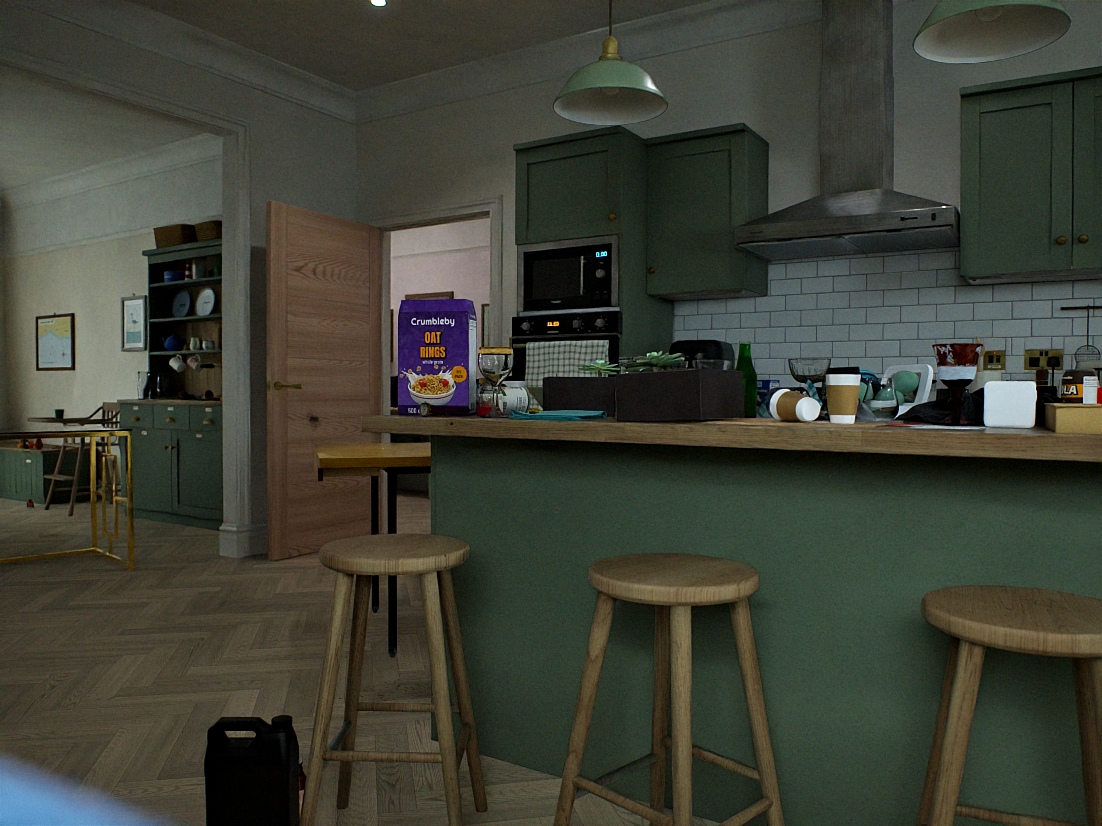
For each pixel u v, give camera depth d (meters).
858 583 1.697
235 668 2.898
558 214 4.040
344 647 3.157
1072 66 3.387
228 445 4.861
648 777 1.962
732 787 1.851
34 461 6.984
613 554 1.998
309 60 4.827
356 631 1.846
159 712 2.485
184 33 4.359
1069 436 1.269
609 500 2.001
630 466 1.969
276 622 3.487
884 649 1.672
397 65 4.909
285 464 4.790
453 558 1.668
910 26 3.719
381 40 4.552
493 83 4.919
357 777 2.085
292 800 1.647
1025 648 1.120
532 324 4.097
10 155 6.719
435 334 2.106
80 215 7.422
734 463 1.833
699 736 1.890
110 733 2.323
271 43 4.582
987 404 1.541
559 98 2.199
